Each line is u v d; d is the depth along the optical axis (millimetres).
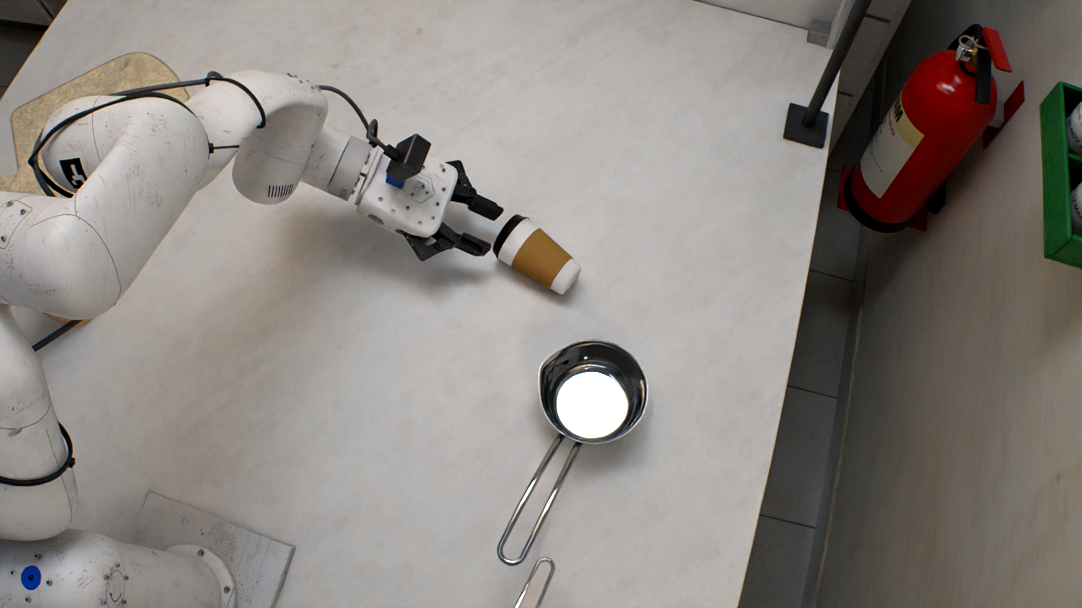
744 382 973
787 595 1571
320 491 926
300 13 1214
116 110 554
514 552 898
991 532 886
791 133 1100
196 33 1205
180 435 953
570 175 1089
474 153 1105
